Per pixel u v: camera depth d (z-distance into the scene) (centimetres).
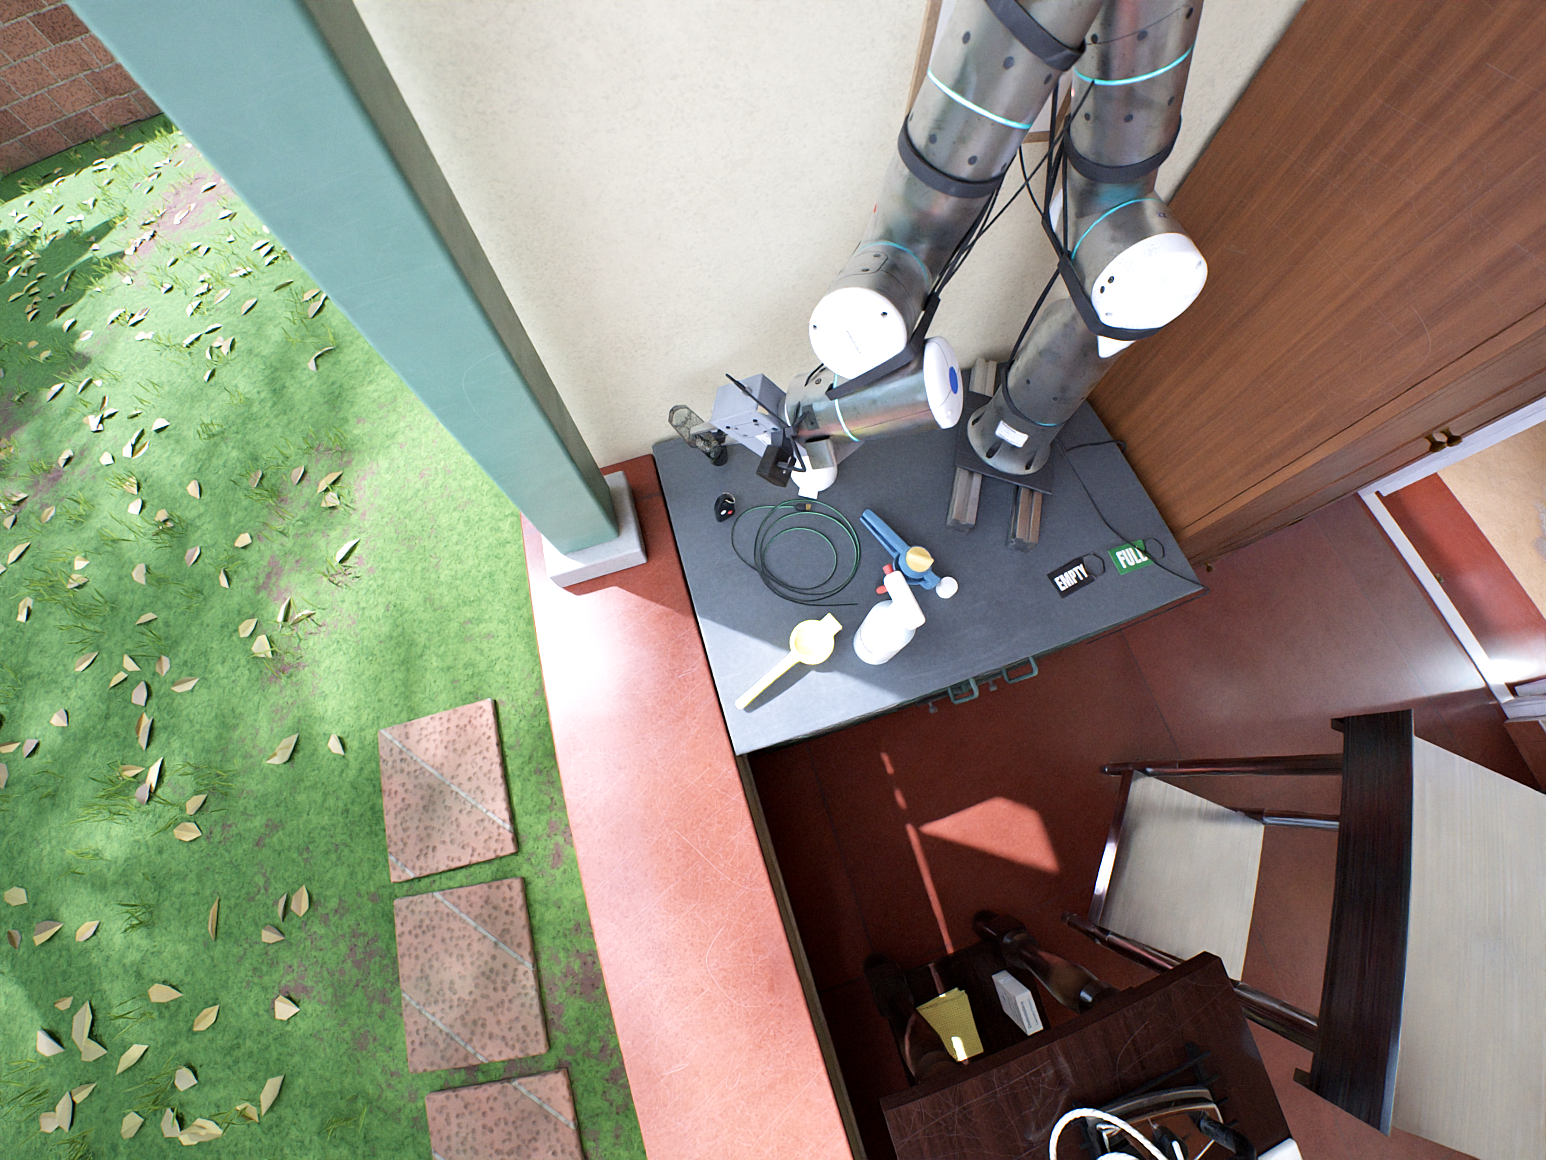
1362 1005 53.5
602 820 73.9
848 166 54.7
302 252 30.0
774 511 86.8
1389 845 58.7
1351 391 52.9
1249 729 146.2
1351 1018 54.0
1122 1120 52.8
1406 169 40.8
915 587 81.3
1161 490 87.2
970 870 136.8
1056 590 80.3
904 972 112.6
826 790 146.5
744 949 67.2
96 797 144.2
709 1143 58.2
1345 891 62.0
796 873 138.6
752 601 81.3
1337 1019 55.5
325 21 21.4
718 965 66.5
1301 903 126.9
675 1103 60.1
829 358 49.4
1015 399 72.0
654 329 70.1
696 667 81.9
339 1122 113.0
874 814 143.6
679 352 75.7
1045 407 69.0
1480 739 139.7
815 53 42.7
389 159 27.3
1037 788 143.9
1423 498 175.0
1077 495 86.5
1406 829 57.3
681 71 41.5
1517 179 33.5
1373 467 82.3
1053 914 131.2
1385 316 47.1
